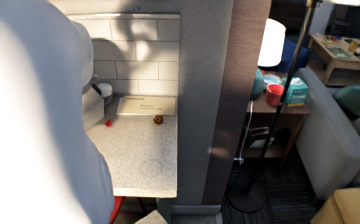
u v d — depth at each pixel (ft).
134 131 2.637
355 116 5.447
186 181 4.362
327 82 8.404
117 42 2.695
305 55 8.921
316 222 4.496
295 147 6.579
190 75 3.001
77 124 0.431
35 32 0.365
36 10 0.377
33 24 0.366
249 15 2.526
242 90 3.138
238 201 5.245
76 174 0.425
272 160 6.225
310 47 9.169
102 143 2.489
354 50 7.997
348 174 4.149
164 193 2.148
